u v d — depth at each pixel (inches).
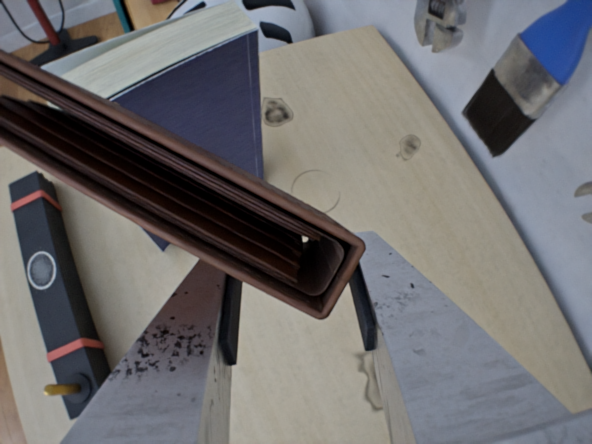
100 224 12.75
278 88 15.33
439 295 2.99
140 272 12.24
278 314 12.04
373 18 18.39
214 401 2.59
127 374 2.56
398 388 2.31
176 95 7.31
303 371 11.44
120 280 12.09
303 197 13.58
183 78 7.05
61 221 12.47
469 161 14.63
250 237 3.36
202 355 2.69
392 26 17.24
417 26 12.44
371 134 14.77
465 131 15.60
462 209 13.82
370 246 3.74
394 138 14.77
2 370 30.66
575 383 11.60
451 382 2.25
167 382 2.48
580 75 9.45
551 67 8.29
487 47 12.48
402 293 3.07
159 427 2.17
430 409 2.10
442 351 2.48
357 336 11.93
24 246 10.83
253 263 2.95
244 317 11.94
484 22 12.07
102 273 12.13
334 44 16.49
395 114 15.22
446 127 15.17
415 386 2.27
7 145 2.69
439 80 15.82
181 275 12.30
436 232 13.41
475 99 11.33
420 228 13.43
